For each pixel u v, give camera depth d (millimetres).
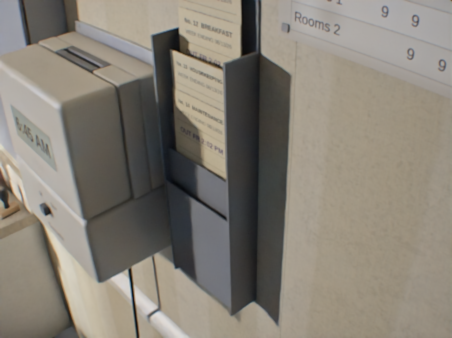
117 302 1035
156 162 606
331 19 367
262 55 441
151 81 554
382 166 388
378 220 412
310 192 462
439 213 362
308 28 386
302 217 484
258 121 478
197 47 484
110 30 625
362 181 409
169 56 511
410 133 357
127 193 595
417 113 346
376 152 387
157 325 854
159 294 836
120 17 595
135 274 885
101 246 600
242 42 450
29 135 604
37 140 586
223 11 439
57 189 598
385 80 356
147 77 548
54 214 651
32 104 554
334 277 481
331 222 456
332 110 405
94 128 529
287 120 449
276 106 453
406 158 368
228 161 472
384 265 425
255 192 519
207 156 518
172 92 532
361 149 398
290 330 576
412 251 396
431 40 312
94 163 547
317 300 516
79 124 515
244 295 585
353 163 410
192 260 605
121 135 558
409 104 348
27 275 1317
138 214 620
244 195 509
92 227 580
